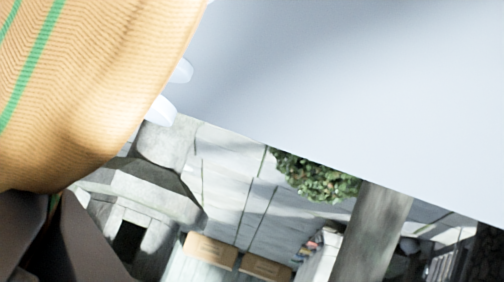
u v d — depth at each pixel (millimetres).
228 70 376
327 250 4910
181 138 2367
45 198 101
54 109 92
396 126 369
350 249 1777
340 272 1774
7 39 100
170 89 439
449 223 4021
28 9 98
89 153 91
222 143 4089
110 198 2272
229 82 392
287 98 385
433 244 4507
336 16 283
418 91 321
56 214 103
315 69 337
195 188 5554
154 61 86
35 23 96
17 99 95
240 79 382
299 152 469
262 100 401
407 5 258
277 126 434
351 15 278
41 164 93
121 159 2324
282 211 5238
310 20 293
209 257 7686
